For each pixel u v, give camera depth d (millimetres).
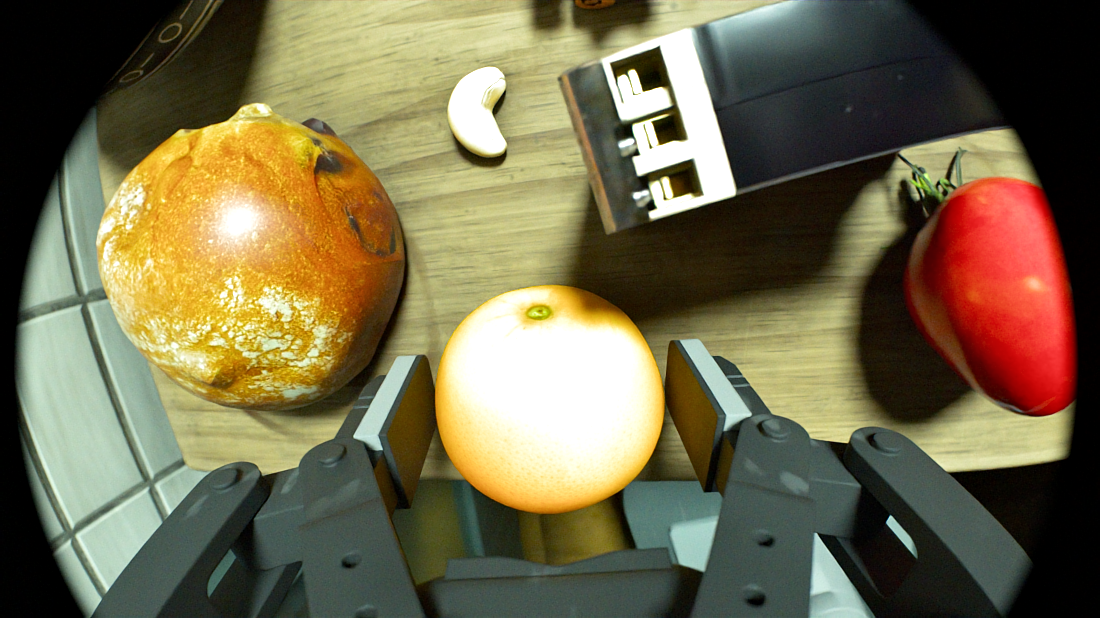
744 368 152
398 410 96
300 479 77
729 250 141
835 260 136
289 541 80
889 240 131
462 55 134
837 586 515
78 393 177
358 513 63
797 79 51
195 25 114
